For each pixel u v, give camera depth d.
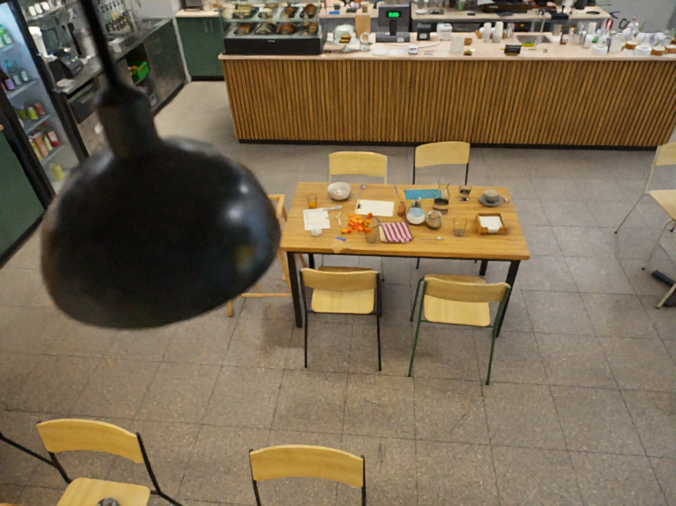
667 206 3.337
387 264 3.608
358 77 4.609
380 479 2.352
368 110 4.820
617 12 6.243
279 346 3.019
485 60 4.399
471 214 2.834
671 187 4.336
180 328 3.159
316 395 2.733
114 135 0.422
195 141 0.506
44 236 0.445
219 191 0.455
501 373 2.817
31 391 2.805
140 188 0.425
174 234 0.421
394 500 2.273
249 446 2.503
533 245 3.739
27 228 3.922
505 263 3.582
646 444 2.456
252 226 0.472
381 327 3.121
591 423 2.554
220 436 2.552
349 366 2.885
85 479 1.942
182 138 0.505
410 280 3.465
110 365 2.937
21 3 4.494
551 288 3.362
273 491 2.320
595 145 4.894
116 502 1.839
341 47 4.677
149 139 0.437
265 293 3.132
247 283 0.469
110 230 0.412
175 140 0.483
